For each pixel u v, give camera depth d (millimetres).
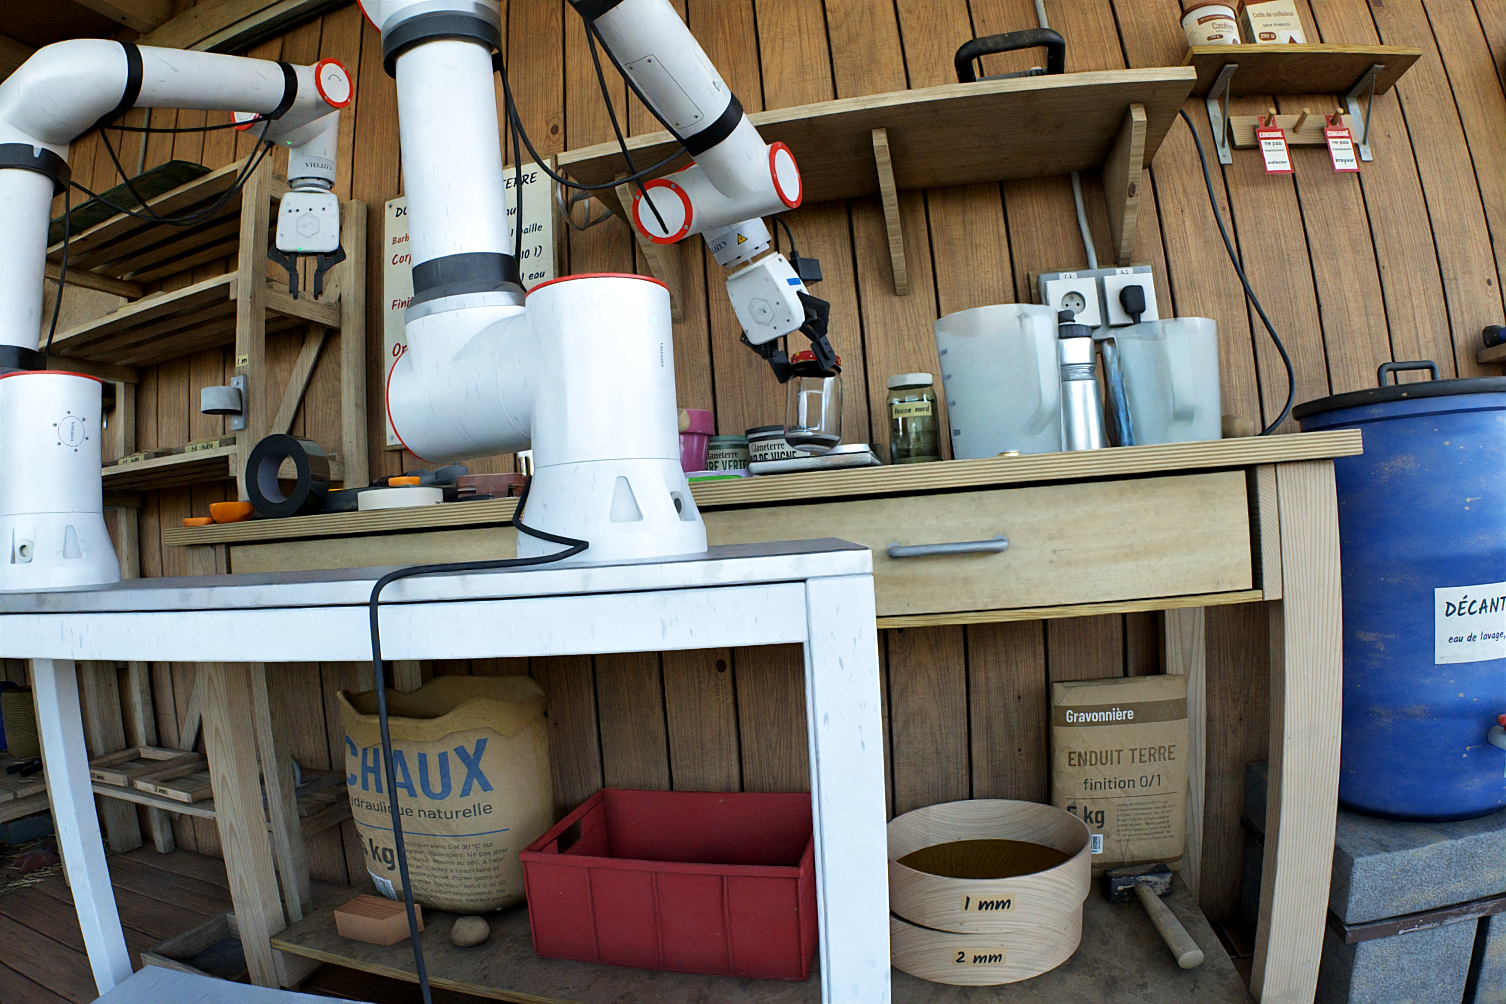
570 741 1599
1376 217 1212
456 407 656
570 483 587
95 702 1830
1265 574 758
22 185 718
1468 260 1160
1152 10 1319
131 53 729
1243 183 1282
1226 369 1294
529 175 1616
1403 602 871
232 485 1846
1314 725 738
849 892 474
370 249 1745
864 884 473
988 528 835
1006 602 829
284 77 960
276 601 504
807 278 1102
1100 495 805
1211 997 783
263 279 1412
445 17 636
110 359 1795
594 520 575
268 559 1078
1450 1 1141
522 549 603
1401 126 1190
